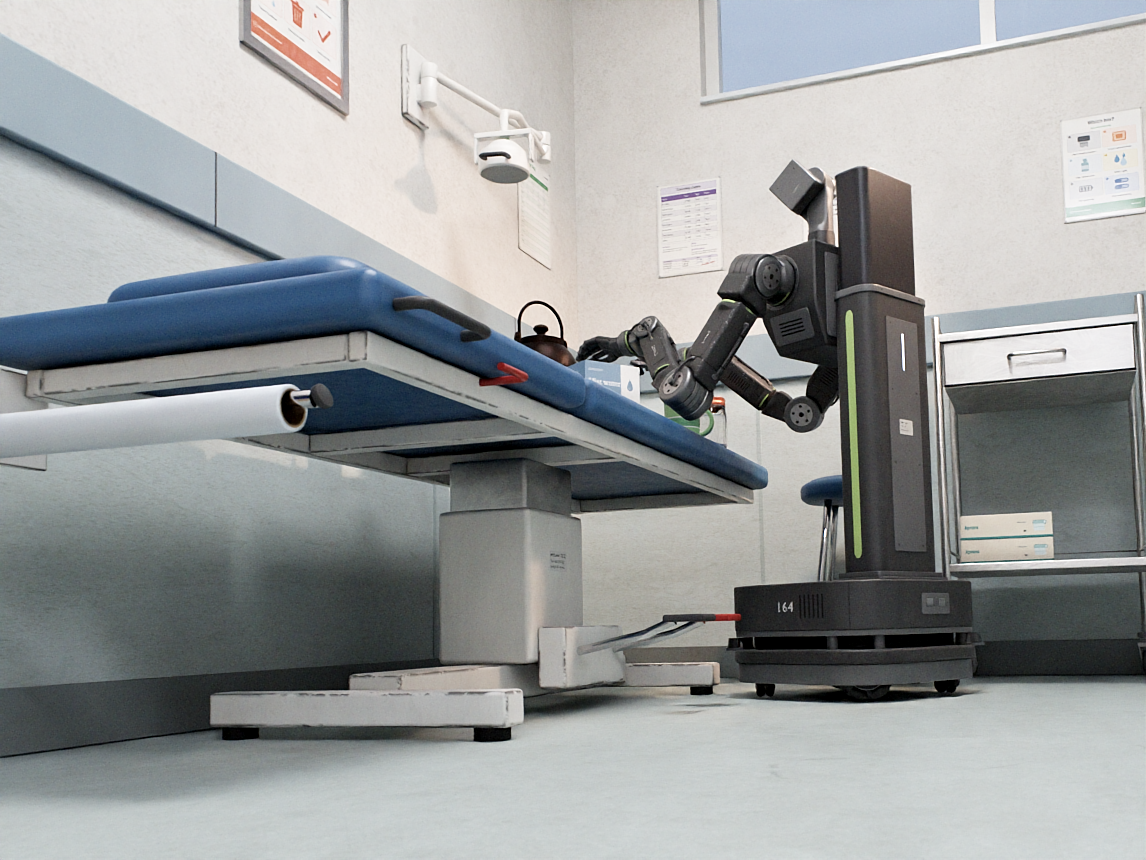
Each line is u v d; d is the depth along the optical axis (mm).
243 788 1225
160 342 1423
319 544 2354
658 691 2832
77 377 1503
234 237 2134
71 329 1447
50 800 1178
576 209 3753
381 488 2580
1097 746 1417
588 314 3708
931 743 1490
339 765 1413
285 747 1662
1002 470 3243
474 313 3000
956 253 3335
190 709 1976
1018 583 3204
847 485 2389
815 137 3505
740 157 3580
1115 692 2408
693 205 3614
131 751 1672
